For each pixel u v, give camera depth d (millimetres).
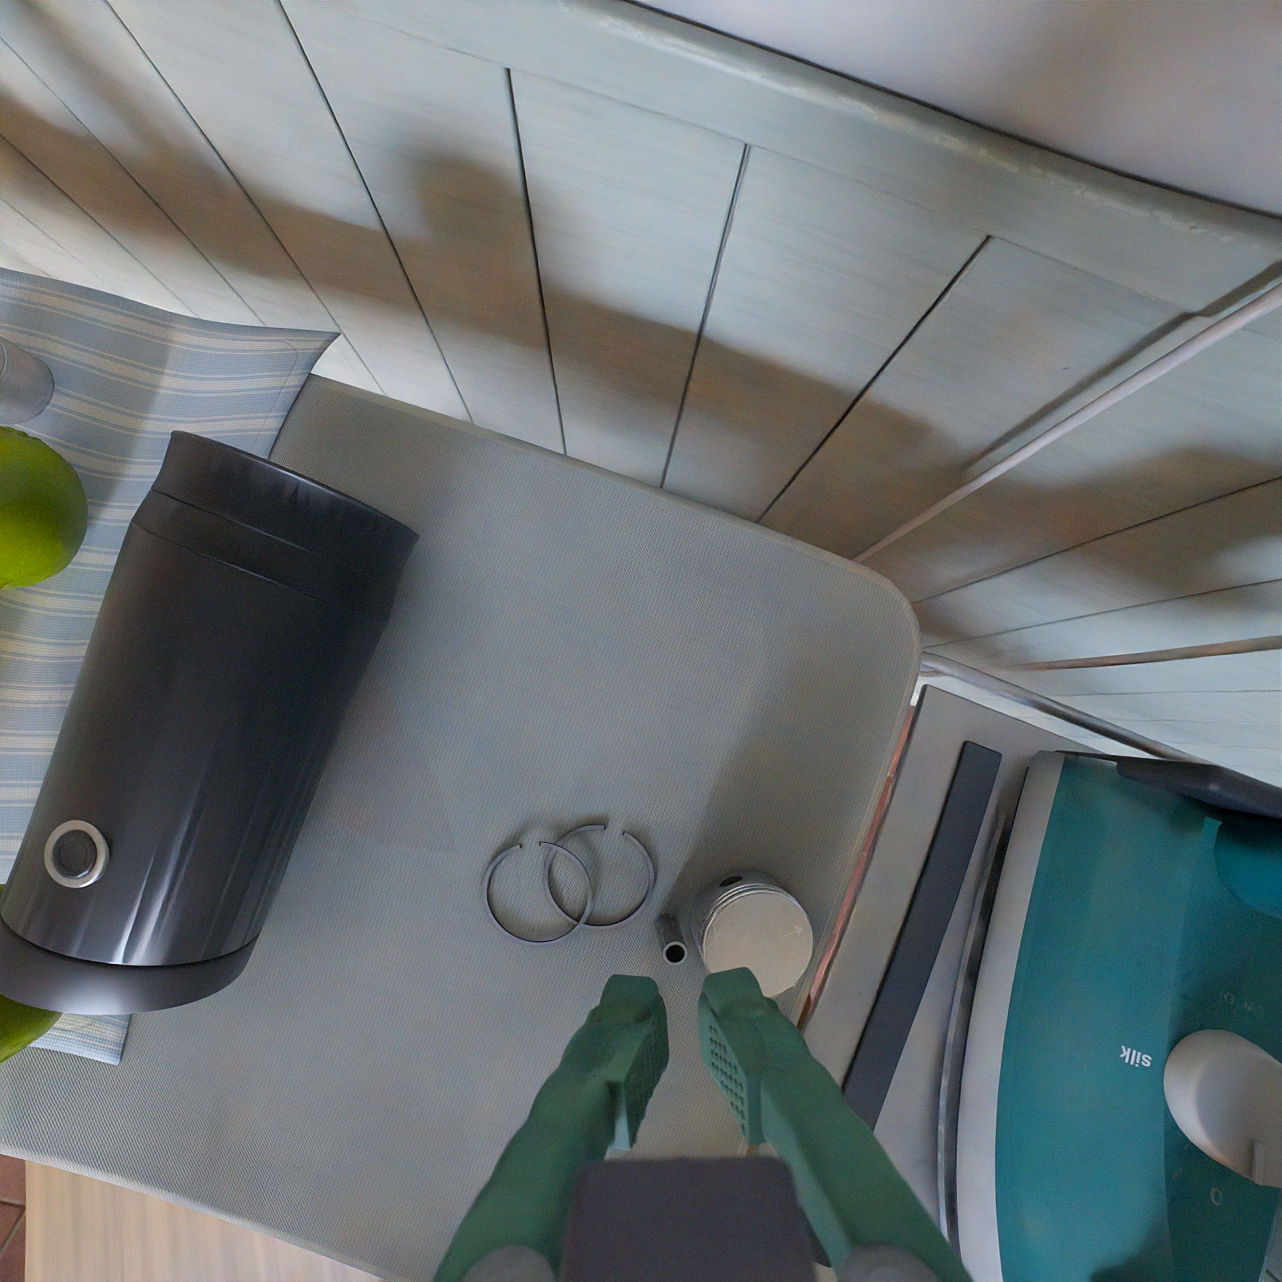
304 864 266
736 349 340
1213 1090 198
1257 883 202
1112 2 149
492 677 278
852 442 390
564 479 288
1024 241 200
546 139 237
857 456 404
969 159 181
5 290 290
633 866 270
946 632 697
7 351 265
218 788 190
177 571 180
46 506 240
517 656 279
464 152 258
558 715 277
